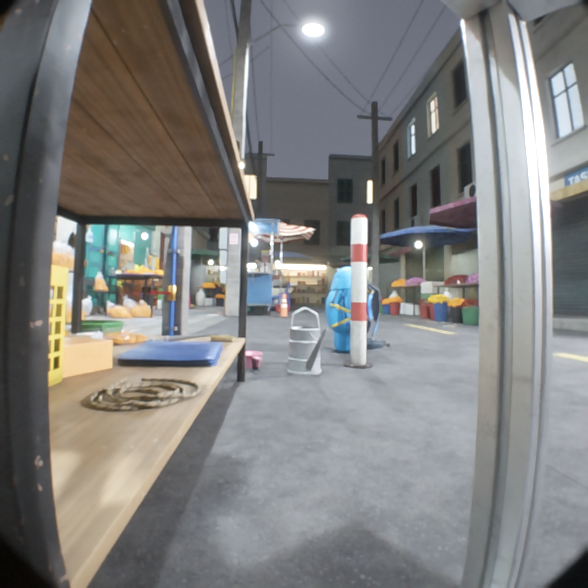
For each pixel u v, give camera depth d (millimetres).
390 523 552
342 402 1265
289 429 992
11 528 139
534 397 215
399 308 8389
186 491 640
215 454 814
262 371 1773
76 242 1523
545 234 236
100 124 696
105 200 1290
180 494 628
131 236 8854
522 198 226
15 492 142
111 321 1901
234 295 6507
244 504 607
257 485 678
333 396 1342
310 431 980
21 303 157
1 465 142
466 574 234
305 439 922
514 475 217
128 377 753
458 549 474
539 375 221
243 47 6817
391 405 1233
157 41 457
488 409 237
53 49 164
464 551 468
